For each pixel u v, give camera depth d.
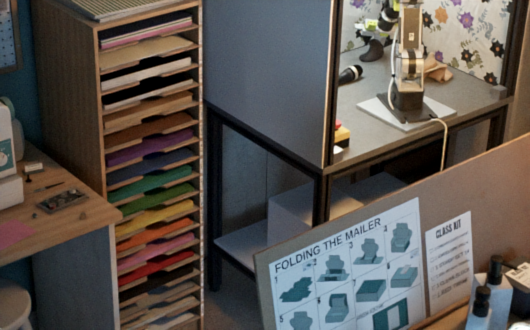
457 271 2.425
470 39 3.608
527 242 2.578
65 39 2.952
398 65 3.310
